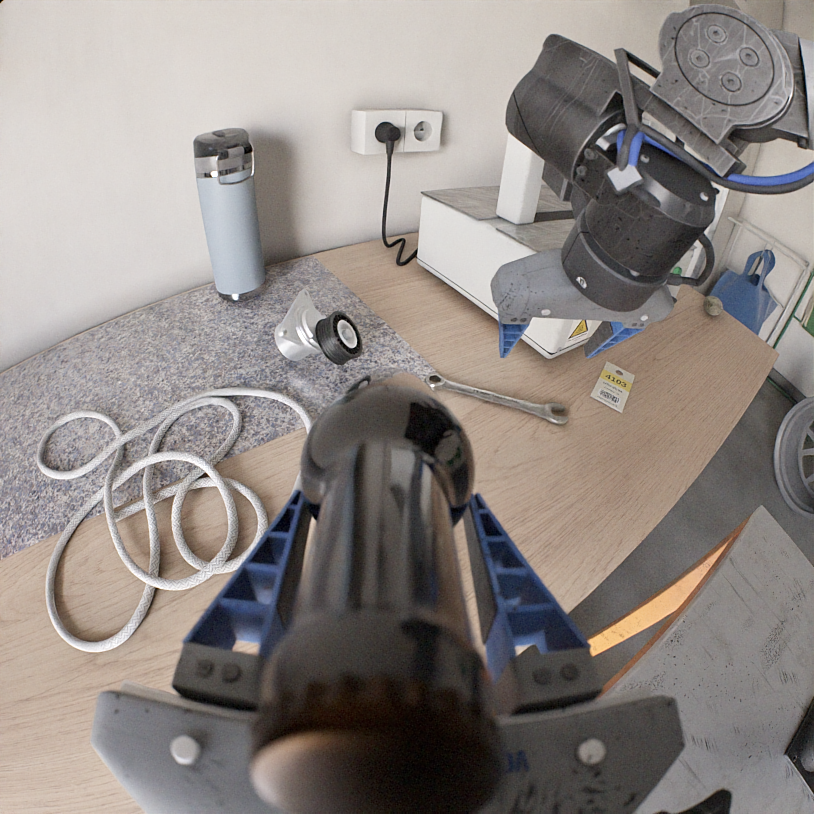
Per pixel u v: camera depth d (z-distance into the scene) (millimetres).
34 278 423
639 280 190
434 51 544
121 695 58
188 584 273
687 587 419
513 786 50
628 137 130
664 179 140
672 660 232
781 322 1956
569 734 59
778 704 183
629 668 253
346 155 619
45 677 197
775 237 1766
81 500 324
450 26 515
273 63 439
